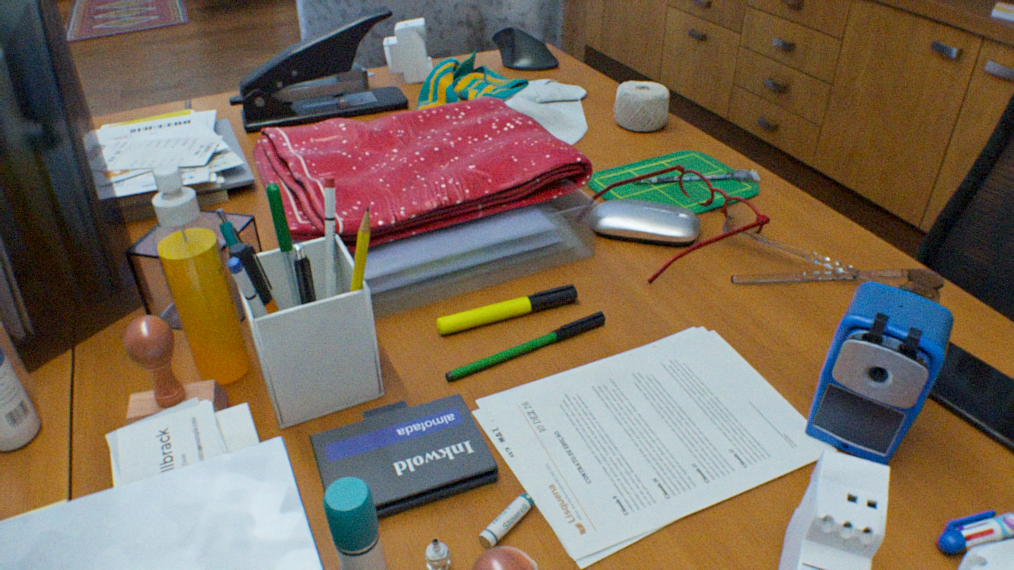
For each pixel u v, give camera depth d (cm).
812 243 71.5
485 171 66.7
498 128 75.0
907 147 191.2
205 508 29.0
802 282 65.8
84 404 51.8
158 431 42.7
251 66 345.1
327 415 51.5
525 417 51.2
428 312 61.7
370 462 45.9
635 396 53.0
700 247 65.5
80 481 45.8
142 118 98.3
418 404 52.5
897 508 44.6
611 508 44.6
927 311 44.6
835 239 72.2
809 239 72.1
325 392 50.3
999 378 53.4
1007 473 46.7
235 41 381.6
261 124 93.0
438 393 53.5
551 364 56.3
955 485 46.0
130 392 53.0
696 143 91.3
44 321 60.0
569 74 112.7
